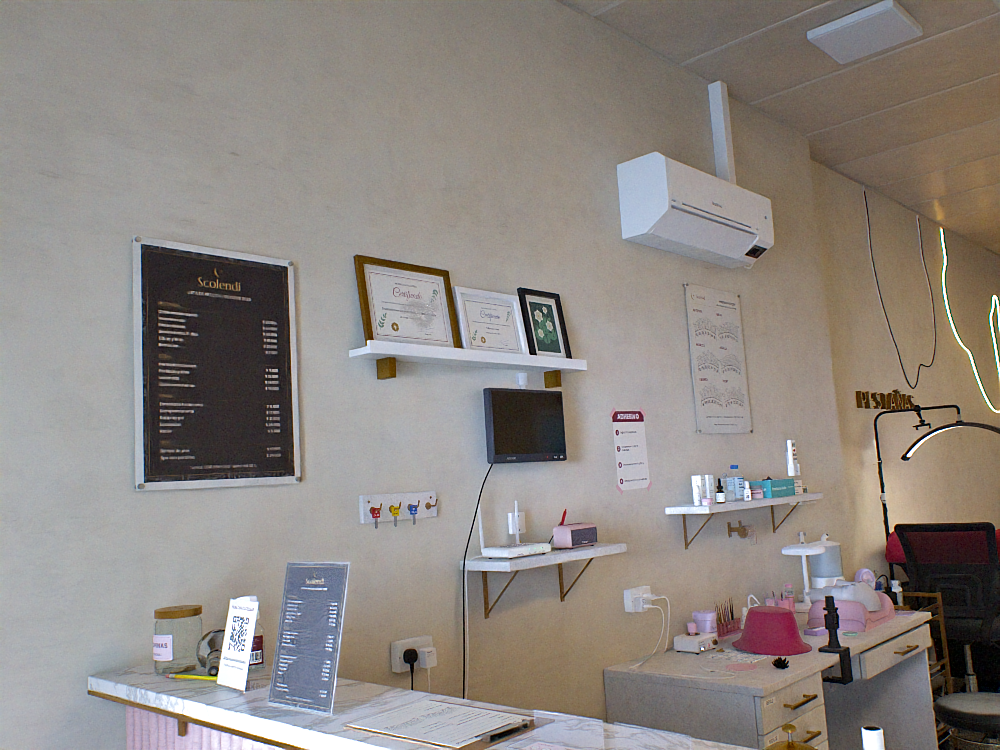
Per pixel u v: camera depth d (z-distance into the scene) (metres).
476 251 2.644
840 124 4.411
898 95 4.112
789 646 2.870
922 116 4.382
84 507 1.731
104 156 1.850
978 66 3.858
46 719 1.634
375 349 2.201
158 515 1.836
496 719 1.185
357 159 2.351
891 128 4.517
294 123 2.216
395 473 2.309
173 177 1.958
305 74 2.261
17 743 1.594
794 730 0.853
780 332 4.067
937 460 5.787
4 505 1.628
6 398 1.654
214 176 2.033
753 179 4.065
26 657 1.623
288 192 2.177
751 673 2.632
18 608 1.623
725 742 2.524
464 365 2.532
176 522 1.862
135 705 1.551
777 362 4.006
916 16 3.385
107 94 1.872
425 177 2.527
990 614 4.089
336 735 1.169
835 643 2.851
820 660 2.748
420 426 2.393
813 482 4.119
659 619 3.086
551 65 3.038
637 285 3.253
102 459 1.768
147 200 1.907
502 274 2.716
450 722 1.184
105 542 1.751
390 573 2.256
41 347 1.710
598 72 3.244
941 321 6.223
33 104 1.758
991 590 4.142
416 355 2.298
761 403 3.843
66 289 1.759
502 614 2.529
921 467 5.550
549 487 2.749
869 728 0.870
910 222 6.005
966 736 4.331
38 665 1.635
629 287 3.213
